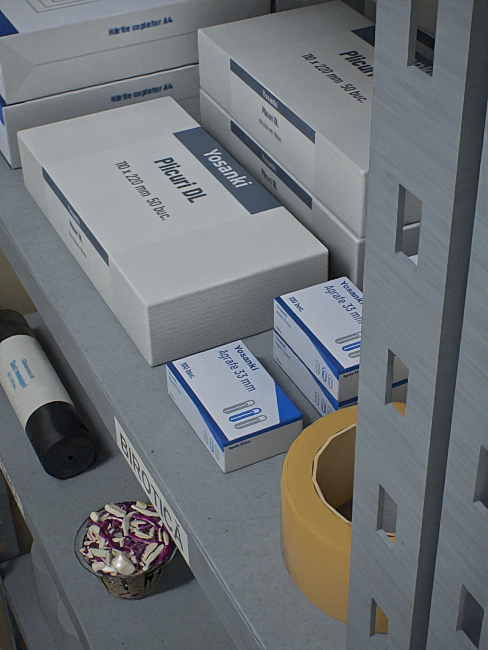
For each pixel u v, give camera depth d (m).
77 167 0.763
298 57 0.785
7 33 0.797
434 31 0.803
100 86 0.847
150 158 0.770
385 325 0.309
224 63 0.799
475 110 0.249
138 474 0.633
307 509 0.509
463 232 0.268
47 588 1.431
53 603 1.443
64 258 0.758
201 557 0.563
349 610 0.392
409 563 0.337
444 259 0.271
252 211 0.714
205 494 0.585
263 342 0.683
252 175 0.805
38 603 1.498
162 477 0.595
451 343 0.287
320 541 0.497
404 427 0.315
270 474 0.595
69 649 1.361
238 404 0.605
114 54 0.838
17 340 1.226
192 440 0.617
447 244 0.268
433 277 0.278
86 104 0.850
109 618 1.000
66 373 1.267
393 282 0.298
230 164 0.761
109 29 0.826
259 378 0.622
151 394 0.647
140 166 0.762
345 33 0.815
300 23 0.831
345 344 0.608
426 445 0.306
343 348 0.605
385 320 0.308
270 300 0.678
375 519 0.351
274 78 0.759
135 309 0.658
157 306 0.643
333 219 0.707
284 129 0.739
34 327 1.335
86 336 0.691
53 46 0.814
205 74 0.836
